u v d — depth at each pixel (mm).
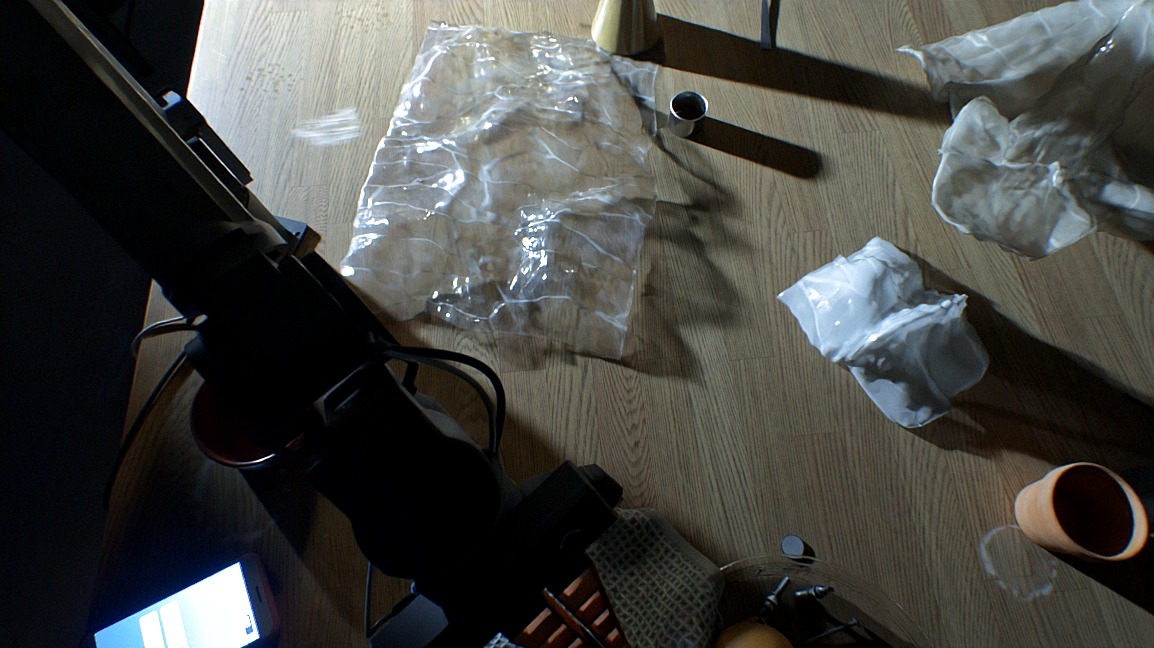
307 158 680
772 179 665
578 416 568
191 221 260
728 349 592
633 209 633
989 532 527
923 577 514
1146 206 602
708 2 766
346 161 678
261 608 500
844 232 640
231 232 258
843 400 572
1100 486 501
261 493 544
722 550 523
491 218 636
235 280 260
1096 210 620
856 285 566
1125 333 595
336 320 269
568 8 764
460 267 628
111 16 1858
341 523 534
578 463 552
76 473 1341
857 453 553
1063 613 503
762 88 713
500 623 274
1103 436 557
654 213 650
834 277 587
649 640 463
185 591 504
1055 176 606
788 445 556
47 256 1546
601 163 675
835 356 574
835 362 575
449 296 615
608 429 563
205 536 530
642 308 609
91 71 251
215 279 255
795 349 591
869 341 550
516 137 689
